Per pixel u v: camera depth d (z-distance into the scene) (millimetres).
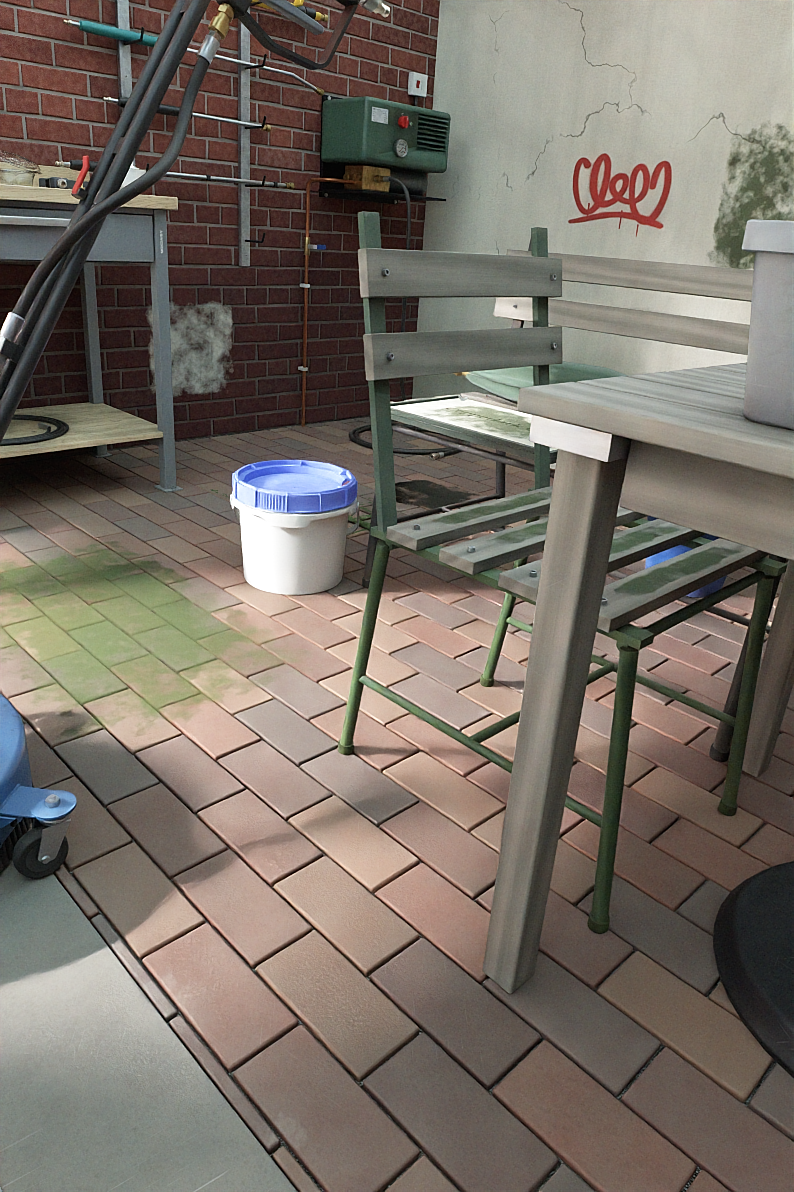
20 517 2432
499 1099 878
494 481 3107
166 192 2989
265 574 2026
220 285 3266
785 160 2698
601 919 1090
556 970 1036
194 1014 945
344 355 3821
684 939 1096
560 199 3337
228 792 1322
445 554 1113
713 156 2863
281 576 2015
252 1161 796
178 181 3008
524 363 1350
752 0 2651
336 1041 925
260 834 1235
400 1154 813
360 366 3904
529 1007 983
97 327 2915
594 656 1476
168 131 2924
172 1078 870
